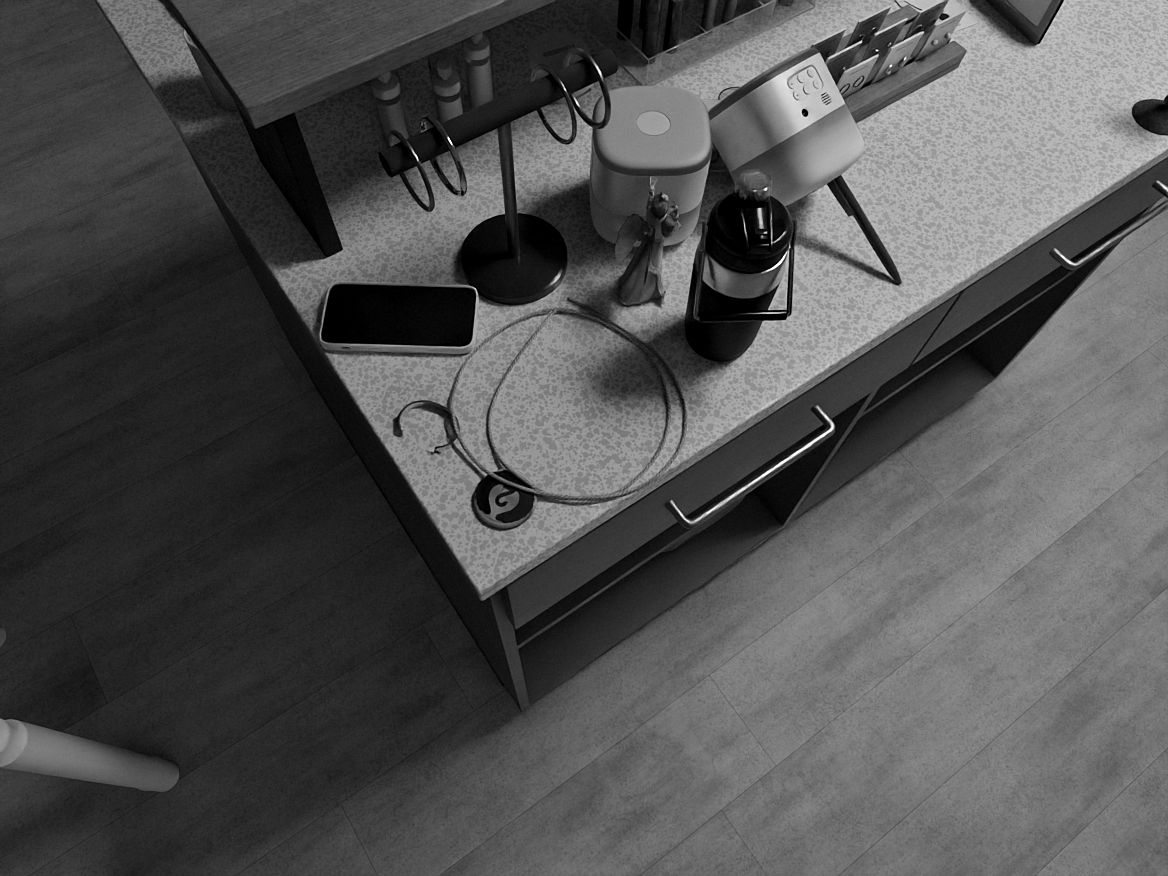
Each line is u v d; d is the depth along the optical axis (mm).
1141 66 1046
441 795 1468
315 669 1560
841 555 1690
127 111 2187
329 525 1688
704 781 1491
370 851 1426
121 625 1586
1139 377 1903
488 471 761
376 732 1513
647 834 1450
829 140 822
